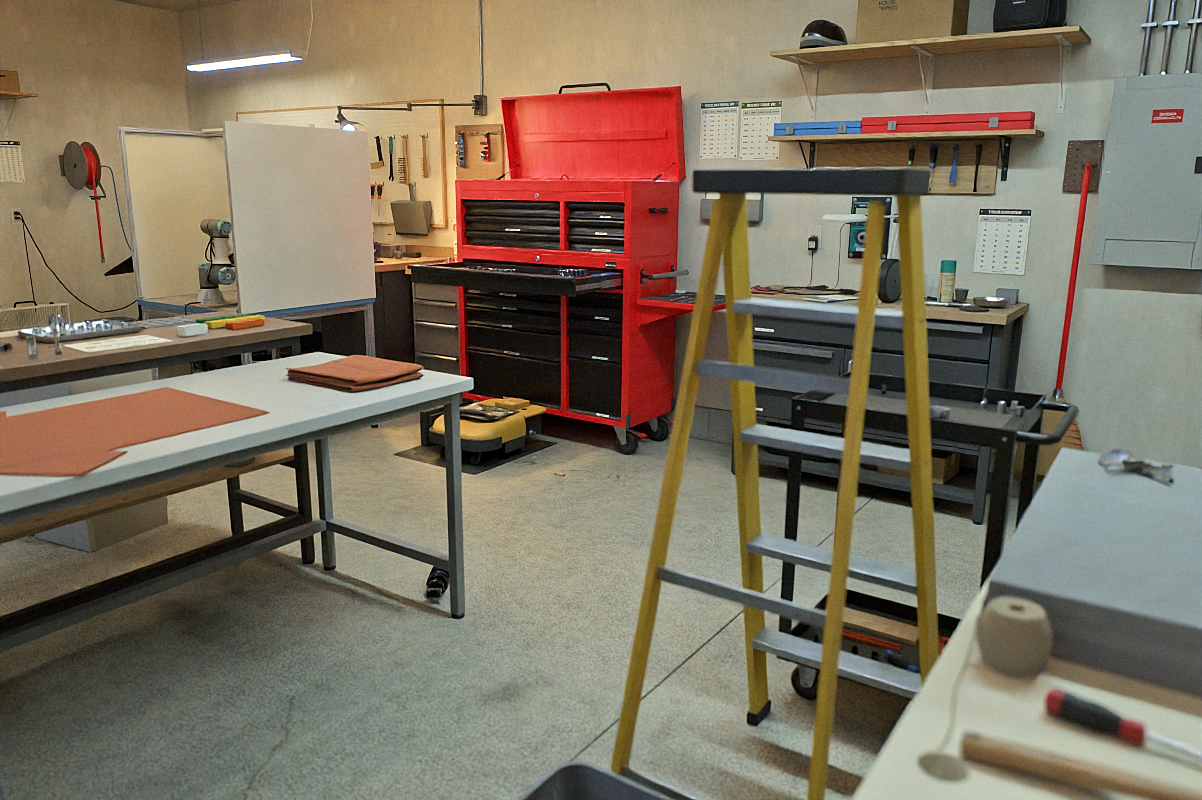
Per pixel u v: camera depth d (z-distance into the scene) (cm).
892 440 387.6
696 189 158.4
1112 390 375.1
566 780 156.9
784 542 204.6
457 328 527.0
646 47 470.0
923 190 148.3
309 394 250.3
